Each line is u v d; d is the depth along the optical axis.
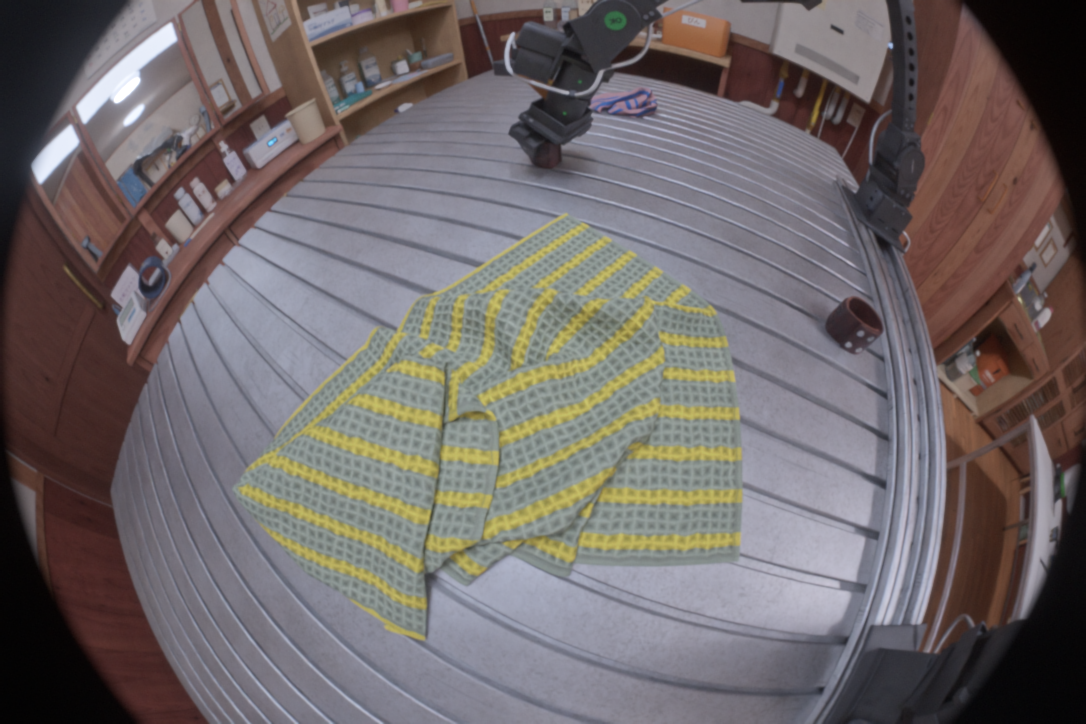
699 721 0.113
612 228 0.355
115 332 0.396
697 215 0.368
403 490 0.201
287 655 0.137
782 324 0.281
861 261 0.332
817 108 0.760
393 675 0.147
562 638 0.168
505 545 0.193
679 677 0.141
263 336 0.315
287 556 0.191
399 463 0.210
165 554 0.154
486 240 0.356
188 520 0.190
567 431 0.234
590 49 0.236
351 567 0.184
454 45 0.959
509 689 0.152
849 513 0.180
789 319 0.284
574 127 0.366
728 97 1.055
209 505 0.205
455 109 0.637
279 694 0.107
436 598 0.184
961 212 0.359
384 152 0.538
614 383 0.246
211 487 0.216
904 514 0.140
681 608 0.171
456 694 0.142
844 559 0.160
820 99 0.715
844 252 0.340
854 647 0.101
